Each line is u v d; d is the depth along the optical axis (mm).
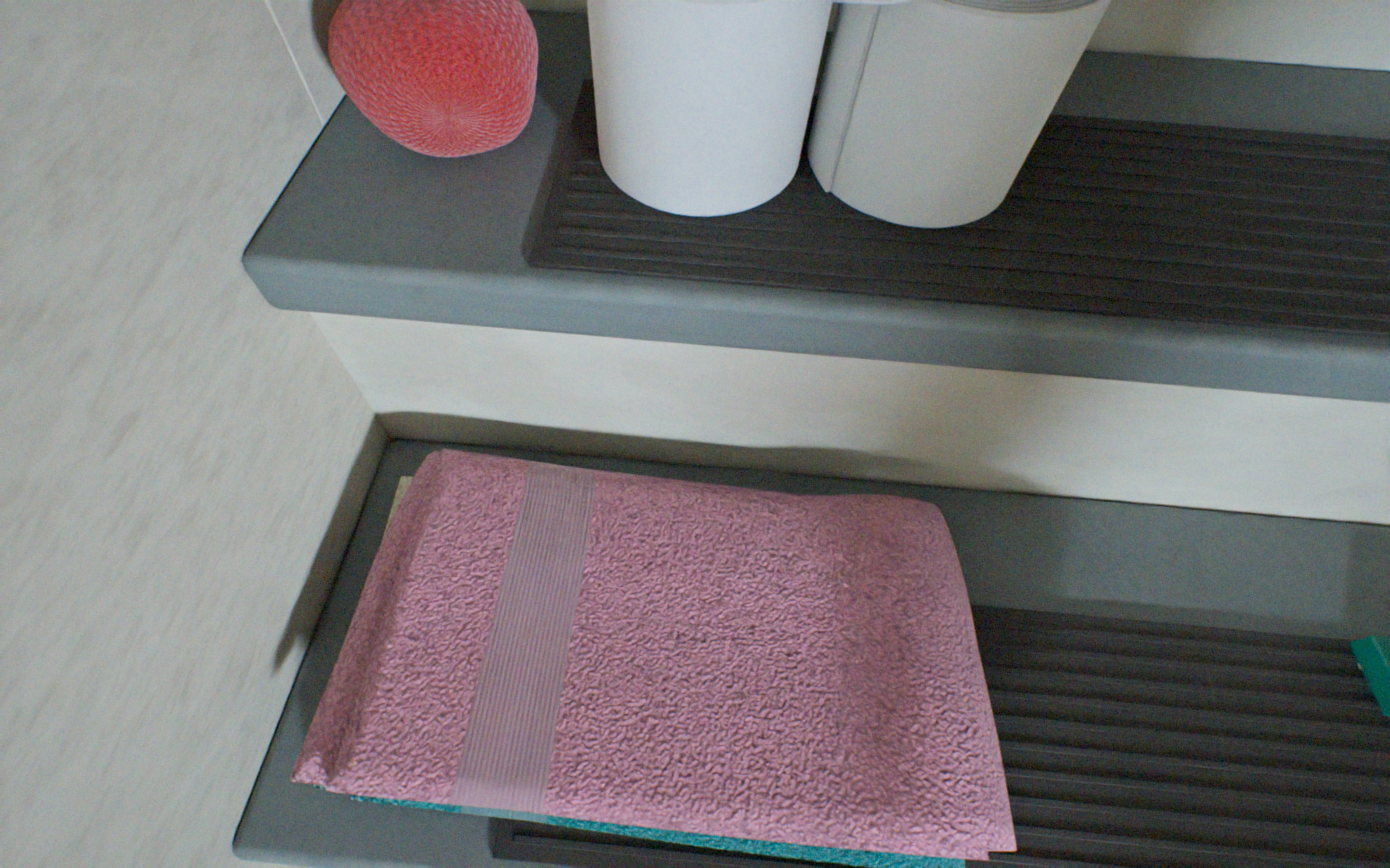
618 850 339
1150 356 305
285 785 354
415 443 474
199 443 295
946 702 329
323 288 315
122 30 240
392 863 337
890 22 263
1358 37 417
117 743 265
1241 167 360
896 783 312
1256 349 297
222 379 306
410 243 315
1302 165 364
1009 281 308
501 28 314
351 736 322
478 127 323
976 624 408
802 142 335
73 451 235
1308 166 364
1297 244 328
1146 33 426
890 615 357
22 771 227
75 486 237
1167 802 359
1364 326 298
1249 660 402
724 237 319
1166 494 454
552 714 331
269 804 349
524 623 356
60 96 219
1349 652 407
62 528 234
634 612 362
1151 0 410
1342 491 431
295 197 330
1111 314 301
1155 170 358
